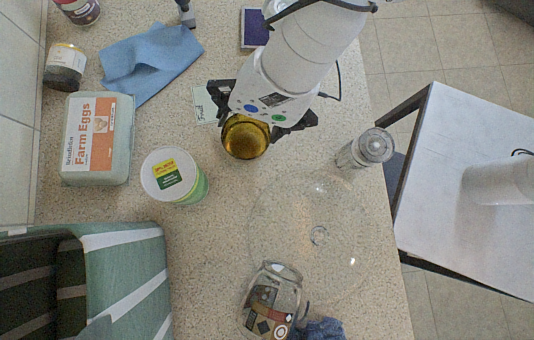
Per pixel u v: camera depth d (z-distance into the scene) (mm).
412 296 1403
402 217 716
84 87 599
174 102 602
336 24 289
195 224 553
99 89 600
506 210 733
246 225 558
